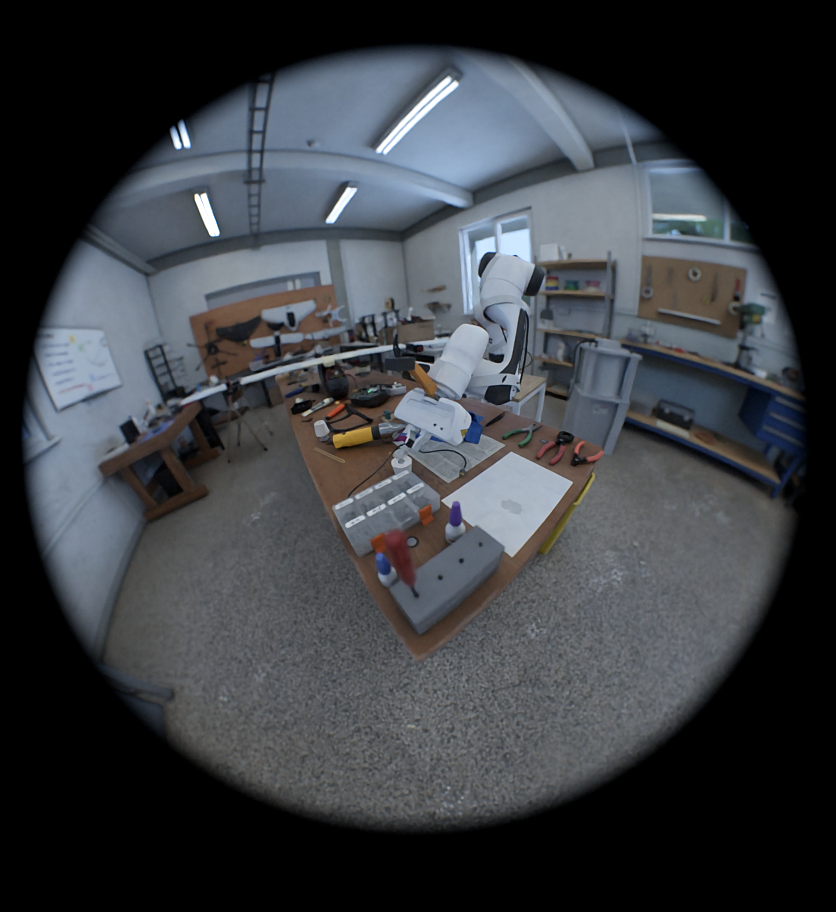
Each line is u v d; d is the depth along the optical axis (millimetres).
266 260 2792
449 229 3024
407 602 204
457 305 3732
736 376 713
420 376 416
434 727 399
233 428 2916
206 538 1124
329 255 3361
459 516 301
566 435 558
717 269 698
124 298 1204
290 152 1043
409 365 384
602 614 607
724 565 476
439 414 438
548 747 268
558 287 2055
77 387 638
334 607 816
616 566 763
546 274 2221
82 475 621
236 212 1688
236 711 359
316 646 656
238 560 1004
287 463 1894
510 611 735
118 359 1184
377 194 2266
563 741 269
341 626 740
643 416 1629
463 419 405
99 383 897
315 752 302
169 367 1977
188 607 692
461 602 244
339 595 868
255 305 3006
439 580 224
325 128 879
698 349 1177
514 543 312
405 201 2571
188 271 2074
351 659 621
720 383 1069
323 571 980
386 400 928
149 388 1775
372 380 1257
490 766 260
